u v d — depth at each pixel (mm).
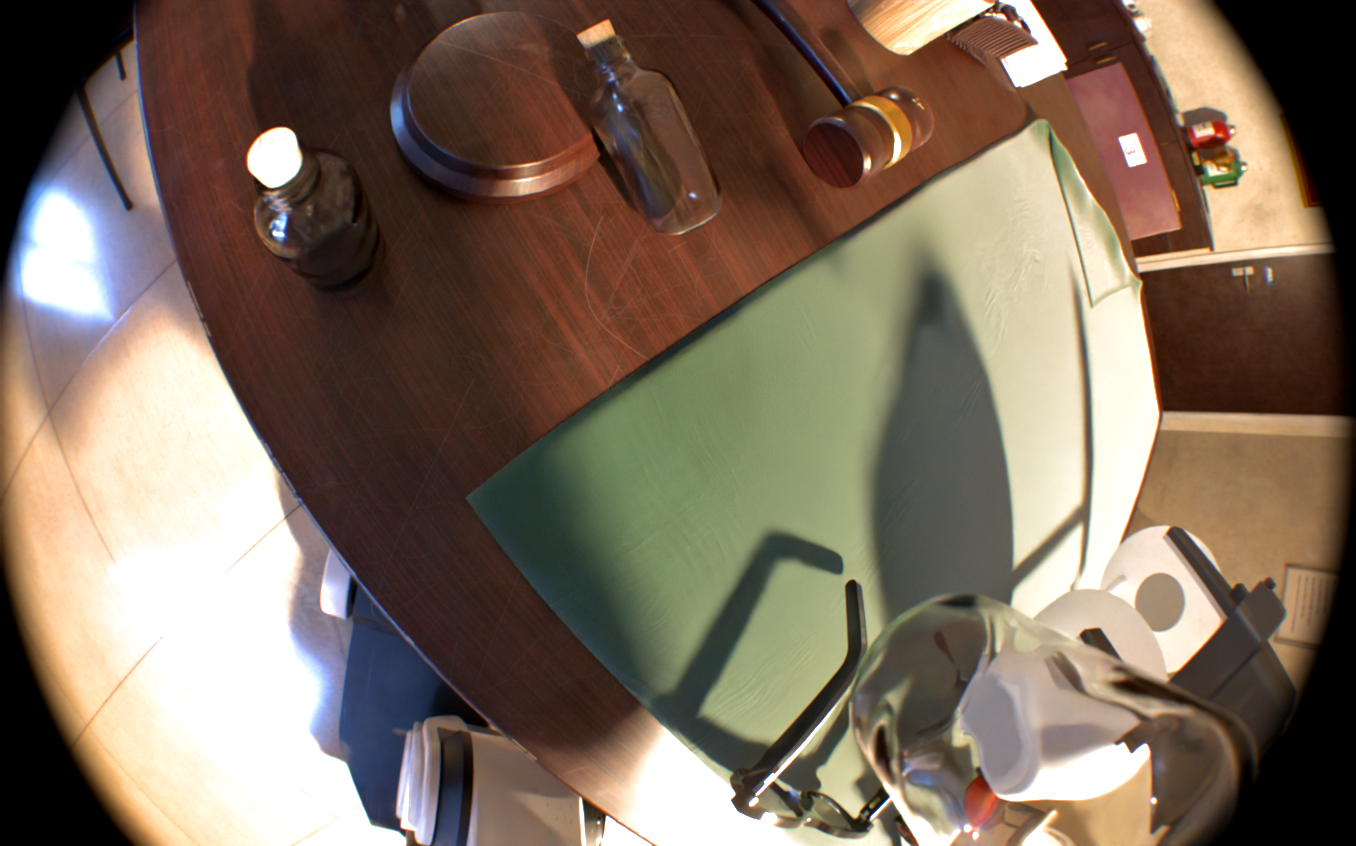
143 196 544
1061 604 305
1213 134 983
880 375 295
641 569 236
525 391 213
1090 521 472
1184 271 1650
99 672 474
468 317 202
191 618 635
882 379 296
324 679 763
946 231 326
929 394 316
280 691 717
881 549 301
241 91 142
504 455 210
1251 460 1452
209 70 130
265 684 703
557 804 345
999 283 358
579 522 224
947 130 335
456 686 201
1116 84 595
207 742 612
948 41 351
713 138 246
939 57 340
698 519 247
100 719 443
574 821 338
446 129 171
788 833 288
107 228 502
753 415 258
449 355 199
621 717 234
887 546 303
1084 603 281
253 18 135
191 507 651
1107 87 617
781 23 241
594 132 200
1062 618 282
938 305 320
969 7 232
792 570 272
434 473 198
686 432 243
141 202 544
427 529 197
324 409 178
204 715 620
